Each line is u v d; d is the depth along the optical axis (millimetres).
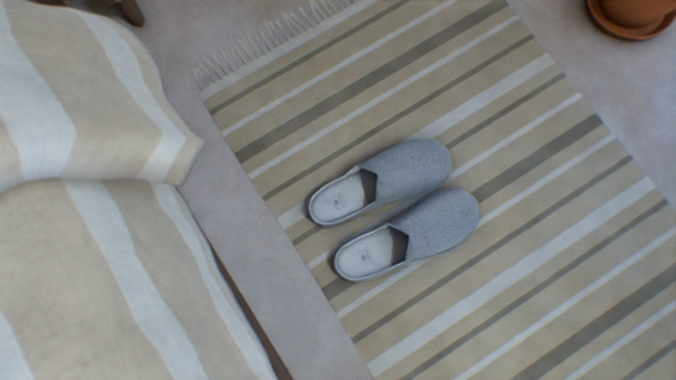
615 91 886
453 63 894
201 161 857
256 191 845
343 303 797
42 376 266
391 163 793
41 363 268
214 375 334
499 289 802
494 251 817
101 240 321
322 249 817
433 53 898
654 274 807
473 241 820
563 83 885
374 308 796
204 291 391
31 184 309
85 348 279
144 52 409
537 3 927
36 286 283
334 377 776
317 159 853
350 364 781
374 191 829
